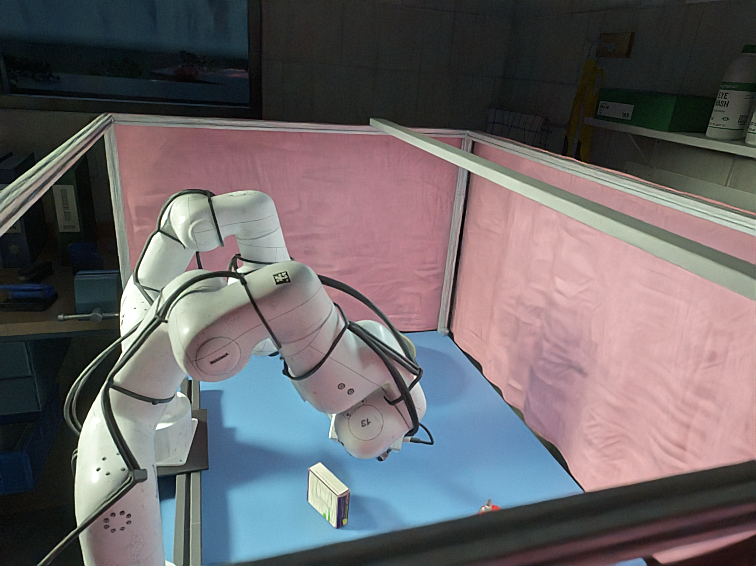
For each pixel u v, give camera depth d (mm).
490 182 1338
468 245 1459
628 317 916
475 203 1411
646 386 905
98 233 2048
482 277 1412
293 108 2102
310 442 1113
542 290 1163
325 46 2049
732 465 233
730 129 1182
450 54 2202
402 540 183
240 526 906
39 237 1870
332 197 1369
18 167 1685
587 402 1031
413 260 1516
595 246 1002
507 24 2225
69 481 1846
